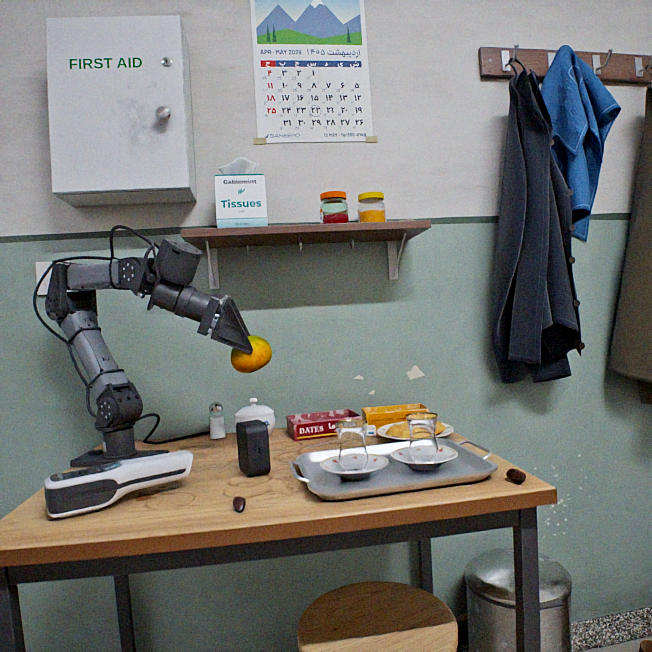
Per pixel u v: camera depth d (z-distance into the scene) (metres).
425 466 0.810
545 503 0.711
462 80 1.320
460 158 1.321
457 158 1.320
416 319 1.308
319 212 1.270
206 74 1.228
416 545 1.314
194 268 0.892
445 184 1.316
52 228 1.182
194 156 1.227
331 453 0.929
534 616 0.740
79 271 1.010
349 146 1.279
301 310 1.266
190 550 0.673
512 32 1.339
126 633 1.157
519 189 1.183
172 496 0.783
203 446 1.105
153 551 0.637
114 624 1.209
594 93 1.237
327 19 1.266
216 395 1.239
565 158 1.285
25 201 1.173
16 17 1.164
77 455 1.195
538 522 1.361
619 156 1.386
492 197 1.334
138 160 1.082
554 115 1.278
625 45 1.388
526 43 1.345
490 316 1.336
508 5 1.337
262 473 0.864
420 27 1.303
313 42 1.262
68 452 1.192
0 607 0.636
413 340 1.307
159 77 1.086
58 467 1.189
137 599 1.216
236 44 1.238
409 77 1.300
